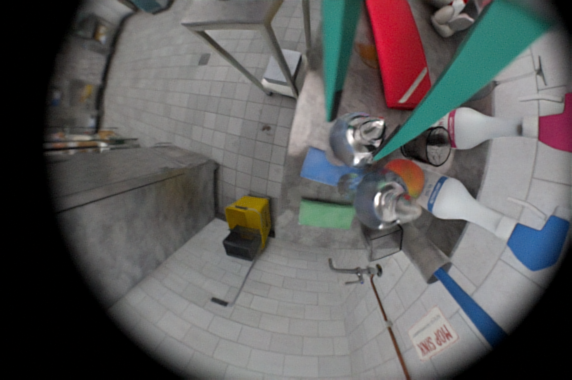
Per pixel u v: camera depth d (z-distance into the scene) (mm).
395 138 61
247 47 1108
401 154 261
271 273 705
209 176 980
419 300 185
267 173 1172
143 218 351
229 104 1134
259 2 225
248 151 1159
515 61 102
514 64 106
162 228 463
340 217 246
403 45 216
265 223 953
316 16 1105
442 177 184
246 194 1178
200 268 519
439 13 198
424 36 248
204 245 714
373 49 248
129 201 290
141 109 1092
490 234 120
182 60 1086
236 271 624
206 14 221
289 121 1154
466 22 163
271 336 284
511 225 53
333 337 316
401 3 212
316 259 941
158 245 404
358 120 94
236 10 224
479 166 183
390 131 258
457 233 185
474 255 131
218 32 1084
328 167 239
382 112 256
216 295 402
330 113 96
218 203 1178
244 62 1116
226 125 1143
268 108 1145
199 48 1087
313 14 1103
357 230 267
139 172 393
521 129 66
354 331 306
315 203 246
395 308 232
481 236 136
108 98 1031
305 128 254
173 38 1057
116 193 232
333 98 83
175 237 551
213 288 435
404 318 182
